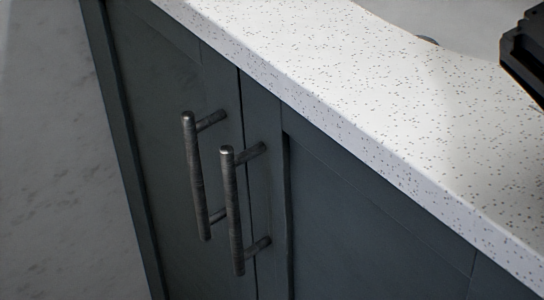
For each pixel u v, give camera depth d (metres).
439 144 0.491
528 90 0.425
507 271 0.486
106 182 1.119
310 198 0.674
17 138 0.977
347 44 0.573
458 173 0.472
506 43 0.412
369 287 0.663
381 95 0.529
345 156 0.579
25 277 1.116
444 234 0.522
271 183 0.704
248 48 0.578
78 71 0.982
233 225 0.710
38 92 0.960
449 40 0.842
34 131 0.988
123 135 0.994
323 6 0.611
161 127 0.891
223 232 0.888
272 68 0.563
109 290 1.254
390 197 0.555
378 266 0.633
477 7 0.871
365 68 0.551
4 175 0.995
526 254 0.432
